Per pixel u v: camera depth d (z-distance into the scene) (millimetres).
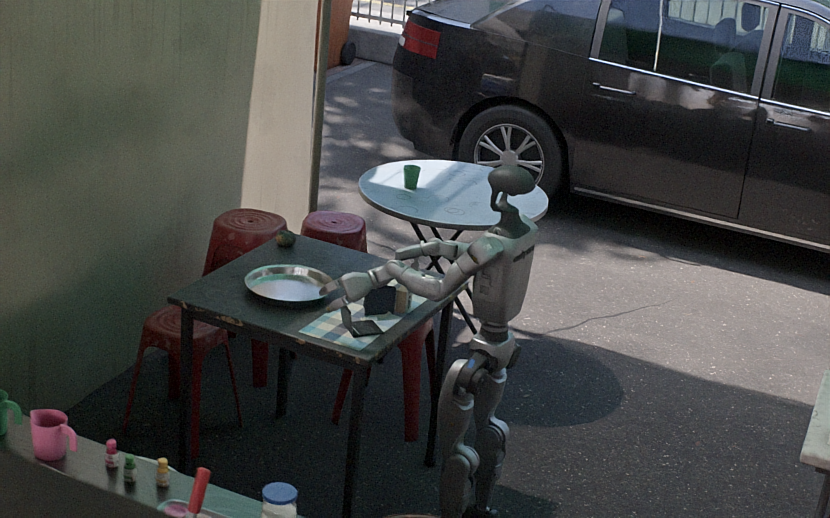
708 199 6786
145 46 4681
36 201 4320
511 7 7033
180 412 4290
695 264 6840
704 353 5803
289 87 5749
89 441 3132
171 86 4906
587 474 4731
